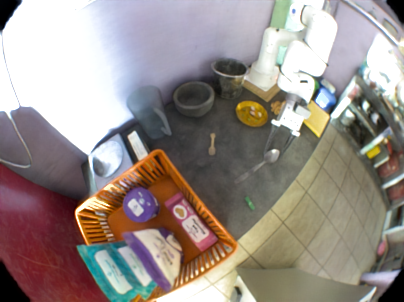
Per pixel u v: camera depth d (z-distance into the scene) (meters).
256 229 1.024
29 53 0.092
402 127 0.476
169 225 0.365
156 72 0.440
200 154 0.473
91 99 0.339
